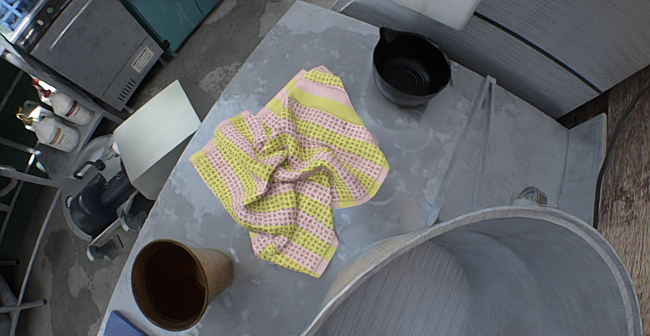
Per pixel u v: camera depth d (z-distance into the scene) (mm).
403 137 398
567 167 377
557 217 128
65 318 996
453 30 404
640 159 256
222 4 1588
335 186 368
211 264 273
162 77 1424
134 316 315
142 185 790
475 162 388
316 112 388
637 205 240
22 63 608
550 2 257
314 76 399
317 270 332
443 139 398
